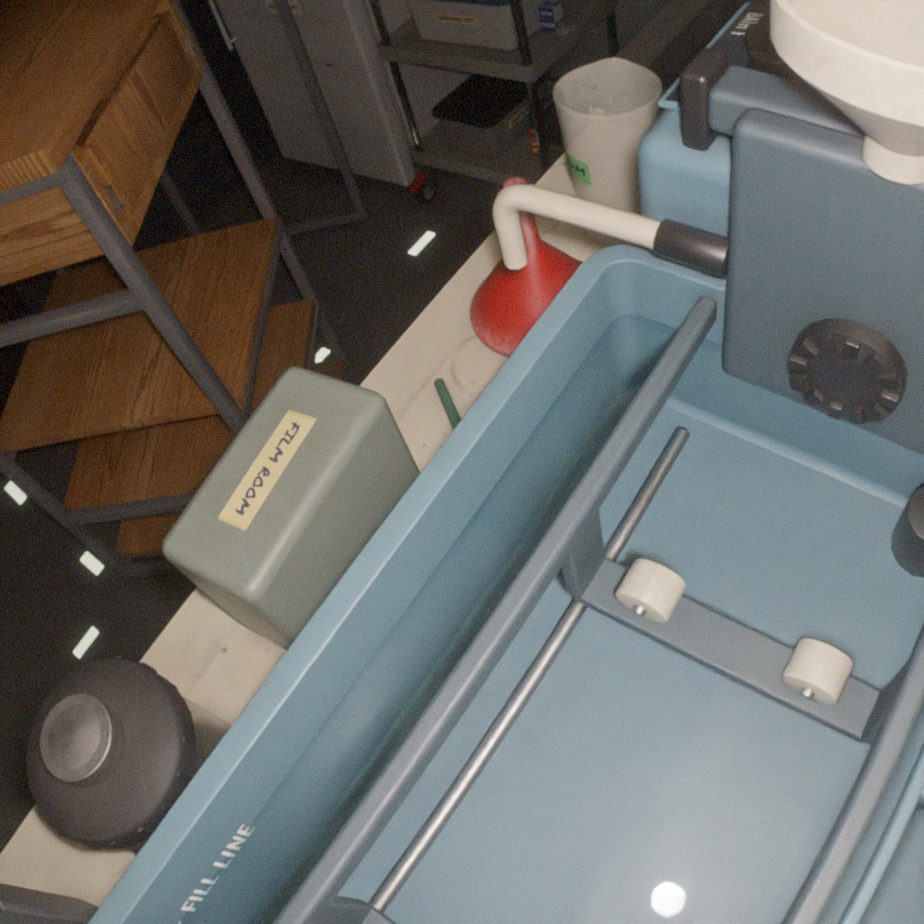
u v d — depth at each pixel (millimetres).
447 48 1685
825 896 215
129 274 903
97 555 1658
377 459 426
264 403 426
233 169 2313
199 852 272
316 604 415
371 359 1807
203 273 1351
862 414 321
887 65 170
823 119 255
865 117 195
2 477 1856
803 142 251
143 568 1584
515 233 393
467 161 1934
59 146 749
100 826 325
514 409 348
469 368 549
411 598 337
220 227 2221
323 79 1877
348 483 407
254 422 419
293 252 1479
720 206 319
